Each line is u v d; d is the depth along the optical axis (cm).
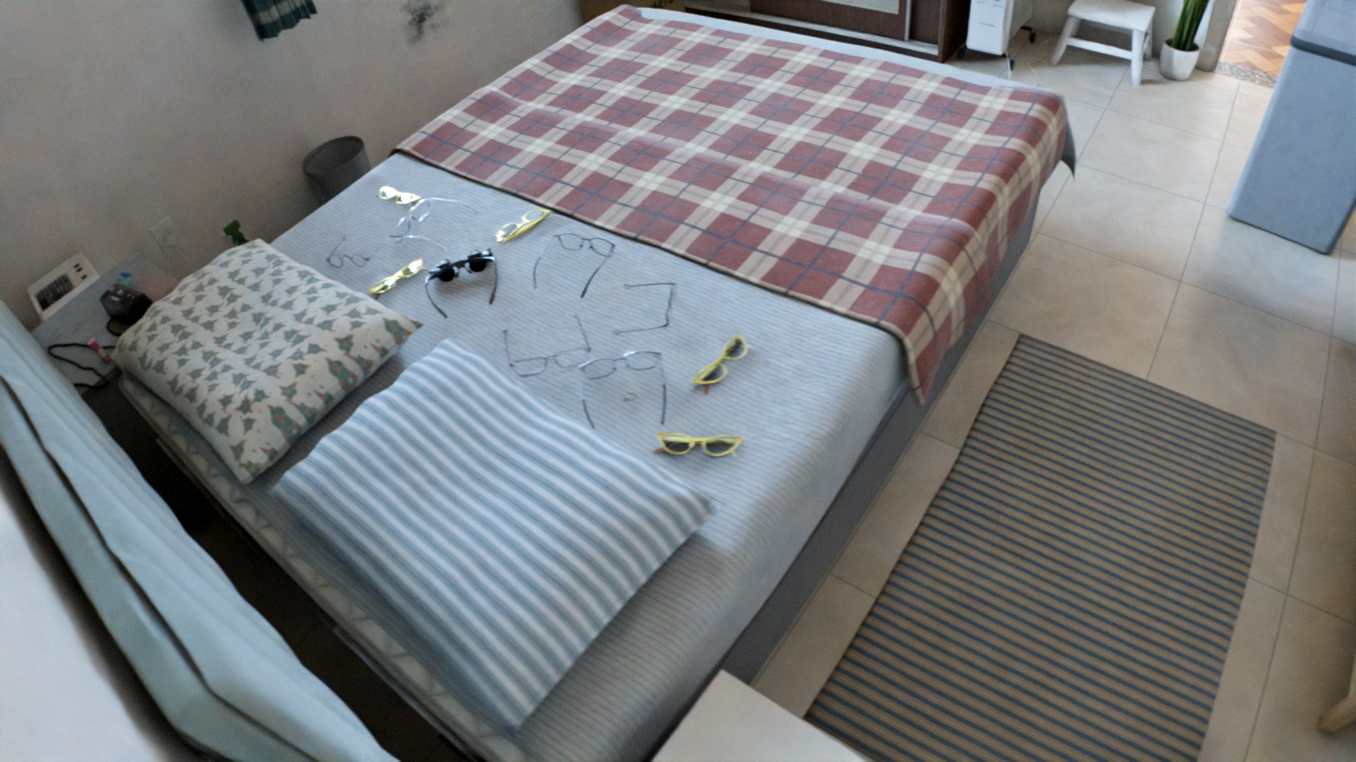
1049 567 157.5
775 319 136.4
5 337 81.2
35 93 187.4
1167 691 135.4
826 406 120.9
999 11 282.3
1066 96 283.6
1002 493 171.4
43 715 30.4
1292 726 126.3
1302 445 167.1
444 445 111.7
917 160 163.5
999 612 152.6
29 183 195.1
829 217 152.5
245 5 219.4
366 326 133.6
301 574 113.6
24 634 36.3
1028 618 150.7
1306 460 164.2
